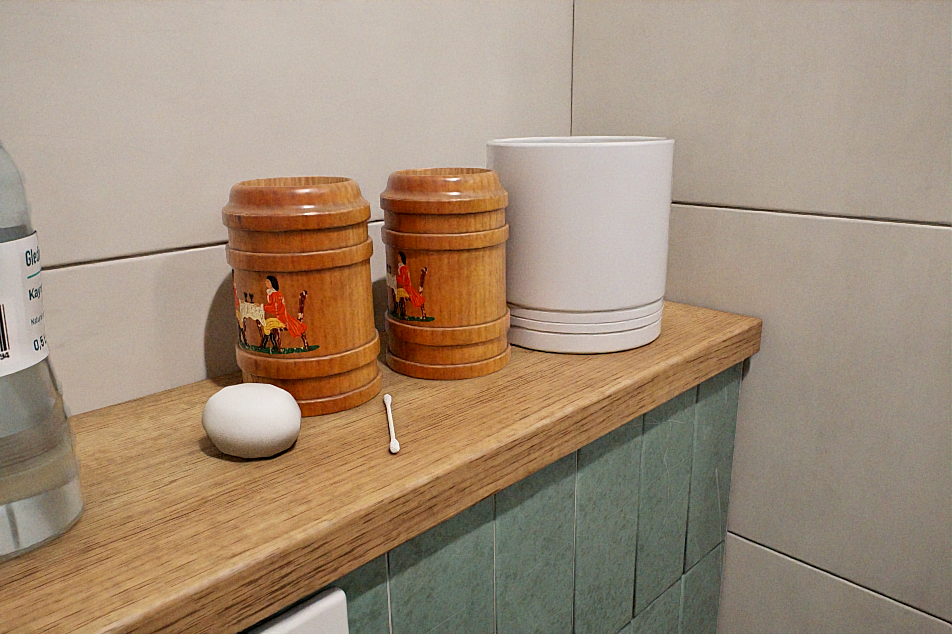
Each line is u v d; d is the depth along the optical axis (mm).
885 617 580
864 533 577
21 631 244
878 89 505
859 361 552
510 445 383
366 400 432
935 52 476
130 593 262
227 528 303
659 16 610
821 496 597
